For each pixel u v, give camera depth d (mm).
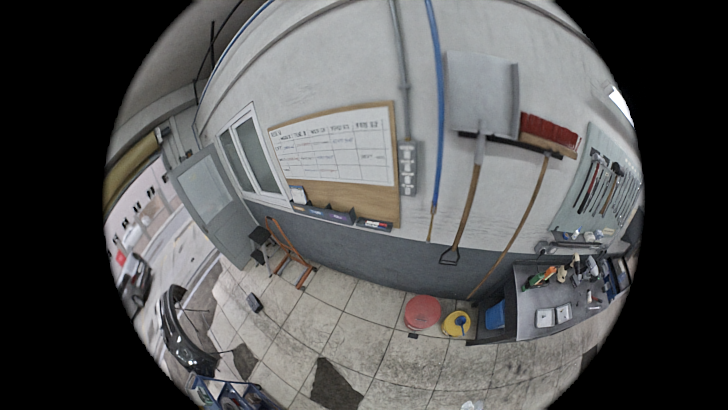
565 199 367
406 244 1009
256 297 1500
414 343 1059
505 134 391
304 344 1085
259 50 413
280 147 851
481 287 1051
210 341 687
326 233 1320
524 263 676
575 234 343
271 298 1533
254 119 807
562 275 428
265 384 530
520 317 436
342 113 593
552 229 472
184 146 1200
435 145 564
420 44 331
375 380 770
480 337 798
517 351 566
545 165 335
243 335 1001
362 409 477
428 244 932
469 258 878
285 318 1326
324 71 498
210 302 1245
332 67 479
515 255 707
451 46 296
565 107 184
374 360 958
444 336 1049
